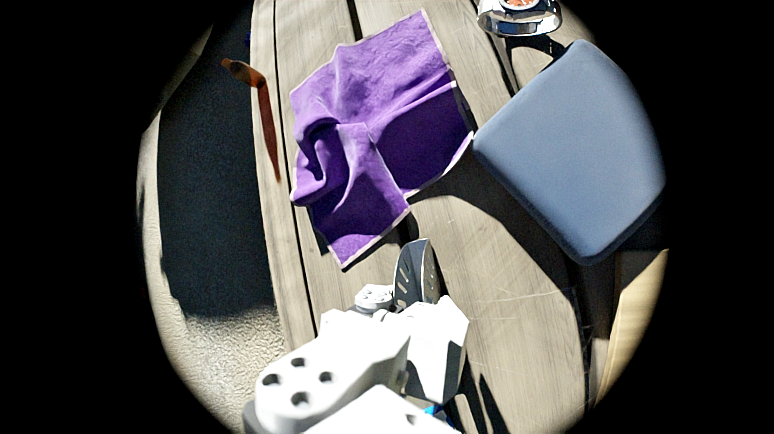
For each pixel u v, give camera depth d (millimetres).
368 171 240
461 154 213
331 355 68
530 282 206
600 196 159
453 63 240
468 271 228
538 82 179
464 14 236
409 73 251
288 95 330
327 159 263
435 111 226
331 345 74
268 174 762
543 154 176
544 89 176
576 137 167
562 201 170
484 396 215
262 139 783
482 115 228
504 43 223
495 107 223
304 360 66
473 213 228
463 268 229
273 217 744
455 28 240
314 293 297
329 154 265
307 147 275
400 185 254
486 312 220
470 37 234
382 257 263
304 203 283
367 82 272
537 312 203
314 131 278
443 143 238
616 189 155
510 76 243
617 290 171
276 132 757
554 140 173
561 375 191
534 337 202
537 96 178
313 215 296
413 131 238
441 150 238
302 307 686
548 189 174
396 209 243
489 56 226
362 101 273
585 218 163
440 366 102
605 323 180
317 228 288
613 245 157
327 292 289
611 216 156
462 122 231
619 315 164
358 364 67
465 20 236
